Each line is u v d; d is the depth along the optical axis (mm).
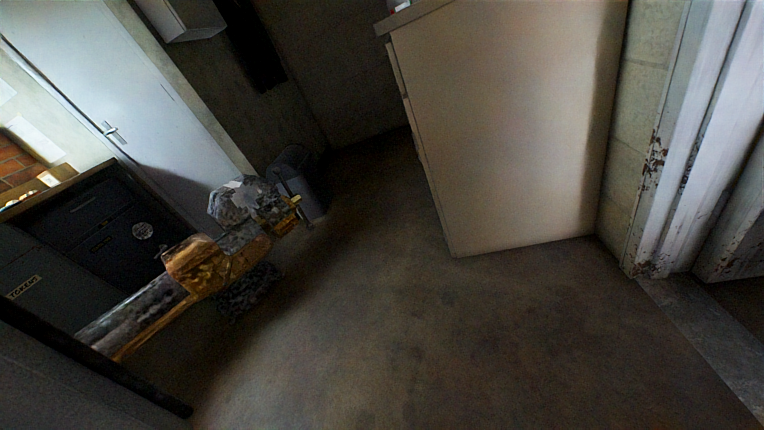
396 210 1521
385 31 607
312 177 1731
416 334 903
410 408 743
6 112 1512
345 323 1052
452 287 989
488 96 681
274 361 1044
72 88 1397
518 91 667
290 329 1140
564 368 679
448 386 748
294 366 992
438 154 798
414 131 762
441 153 795
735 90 443
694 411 544
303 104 2462
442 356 816
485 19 582
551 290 841
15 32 1247
